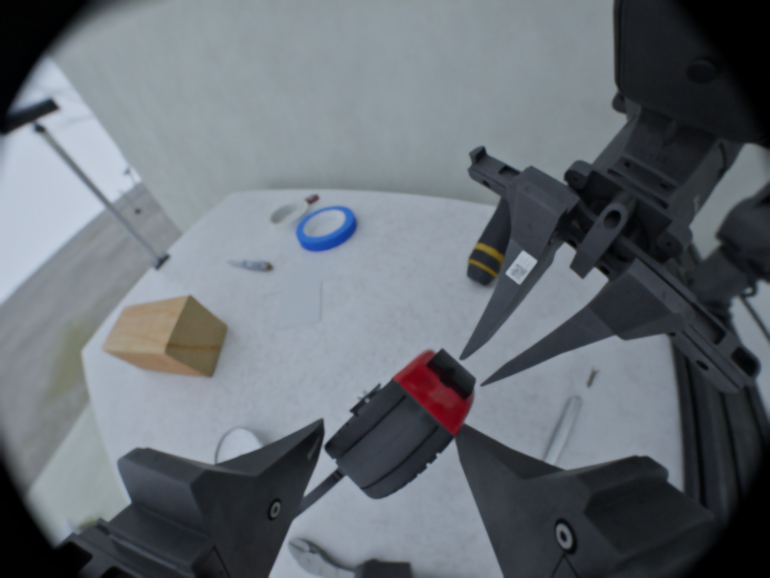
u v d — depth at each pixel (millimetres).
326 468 194
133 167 1142
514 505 51
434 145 455
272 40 350
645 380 174
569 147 326
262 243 450
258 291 363
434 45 290
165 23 334
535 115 316
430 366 106
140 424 235
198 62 425
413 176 541
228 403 248
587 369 203
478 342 100
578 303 253
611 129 262
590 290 260
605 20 159
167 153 848
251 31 337
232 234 509
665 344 188
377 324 289
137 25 342
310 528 157
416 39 291
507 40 240
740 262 121
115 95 613
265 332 309
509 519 51
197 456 206
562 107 281
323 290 338
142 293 451
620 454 143
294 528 157
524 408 198
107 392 277
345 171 608
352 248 385
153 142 815
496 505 59
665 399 155
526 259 90
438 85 348
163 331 223
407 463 77
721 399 112
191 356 244
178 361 223
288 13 295
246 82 455
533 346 84
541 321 251
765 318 152
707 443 101
